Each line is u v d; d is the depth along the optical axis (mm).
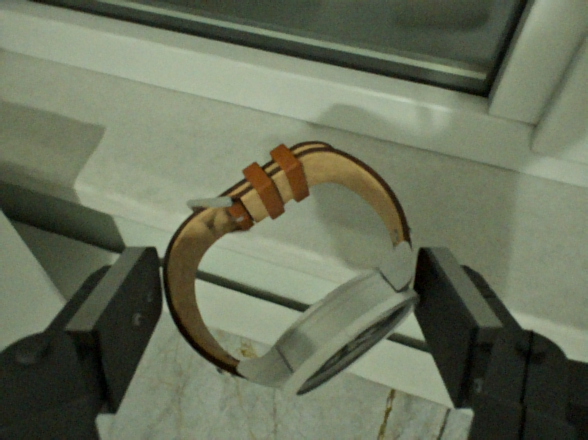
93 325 82
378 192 125
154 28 431
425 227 335
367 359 374
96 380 84
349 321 95
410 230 118
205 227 133
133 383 349
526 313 288
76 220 453
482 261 315
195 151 383
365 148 398
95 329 81
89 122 403
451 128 373
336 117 403
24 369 70
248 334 384
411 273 105
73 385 67
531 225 342
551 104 319
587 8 281
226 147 389
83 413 57
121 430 325
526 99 335
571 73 295
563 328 283
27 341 74
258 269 407
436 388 360
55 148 376
